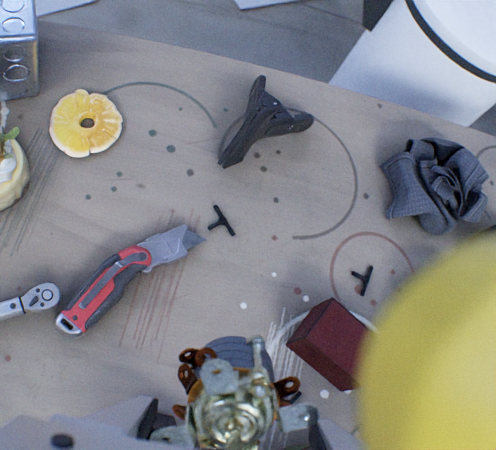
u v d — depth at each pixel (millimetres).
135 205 496
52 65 529
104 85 537
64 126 494
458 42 852
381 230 568
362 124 621
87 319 423
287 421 178
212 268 494
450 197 558
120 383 427
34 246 451
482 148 675
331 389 480
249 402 179
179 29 1544
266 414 185
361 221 565
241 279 498
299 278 516
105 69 546
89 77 536
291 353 483
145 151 521
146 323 455
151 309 461
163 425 390
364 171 593
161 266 480
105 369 428
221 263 498
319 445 169
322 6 1782
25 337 417
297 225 539
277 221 534
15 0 431
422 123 655
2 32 413
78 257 459
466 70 891
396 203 568
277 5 1714
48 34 543
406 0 916
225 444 183
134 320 453
